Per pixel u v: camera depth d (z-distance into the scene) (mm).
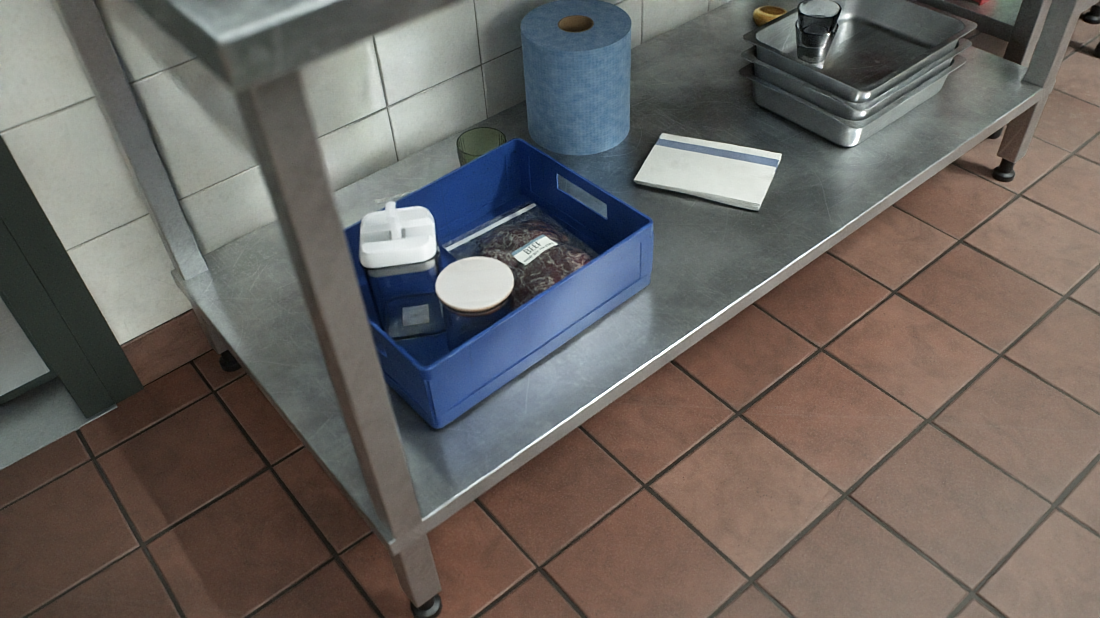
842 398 1437
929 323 1544
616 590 1220
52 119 1196
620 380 1196
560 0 1553
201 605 1234
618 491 1332
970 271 1631
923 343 1512
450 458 1119
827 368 1483
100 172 1277
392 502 997
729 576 1226
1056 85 2053
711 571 1233
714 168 1495
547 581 1236
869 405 1424
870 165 1506
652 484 1340
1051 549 1232
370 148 1566
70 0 1070
